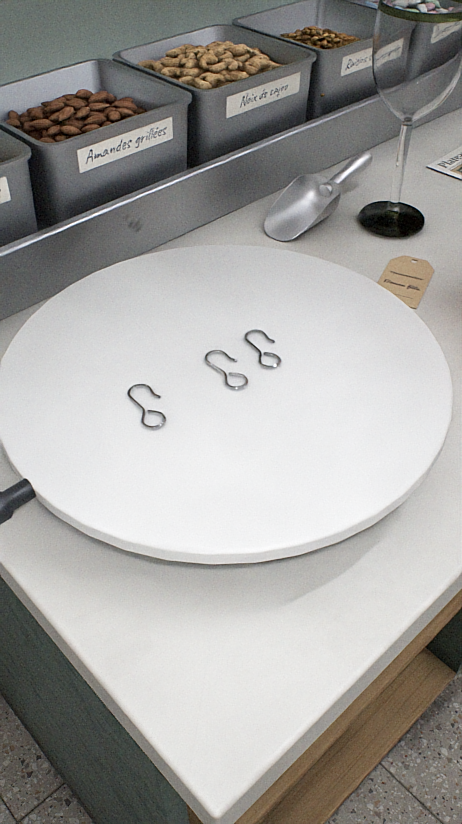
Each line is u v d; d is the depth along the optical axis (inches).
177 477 17.35
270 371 20.14
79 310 22.24
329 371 20.14
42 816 44.96
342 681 15.83
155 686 15.76
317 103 32.97
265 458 17.79
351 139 33.97
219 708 15.40
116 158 26.23
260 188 31.28
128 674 15.96
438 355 20.64
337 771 42.57
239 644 16.48
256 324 21.70
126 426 18.60
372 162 34.38
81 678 17.64
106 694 16.00
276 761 14.72
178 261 24.22
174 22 34.02
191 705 15.45
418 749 47.92
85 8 30.54
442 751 47.81
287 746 14.87
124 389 19.62
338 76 32.35
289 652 16.34
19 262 24.58
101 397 19.39
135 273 23.71
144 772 17.63
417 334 21.34
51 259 25.46
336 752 43.38
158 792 17.56
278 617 16.98
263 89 29.50
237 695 15.61
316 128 31.78
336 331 21.45
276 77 29.65
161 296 22.76
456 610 34.83
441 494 19.65
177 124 27.36
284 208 30.31
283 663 16.14
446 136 36.60
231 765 14.54
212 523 16.36
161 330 21.50
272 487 17.12
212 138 29.15
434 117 38.00
